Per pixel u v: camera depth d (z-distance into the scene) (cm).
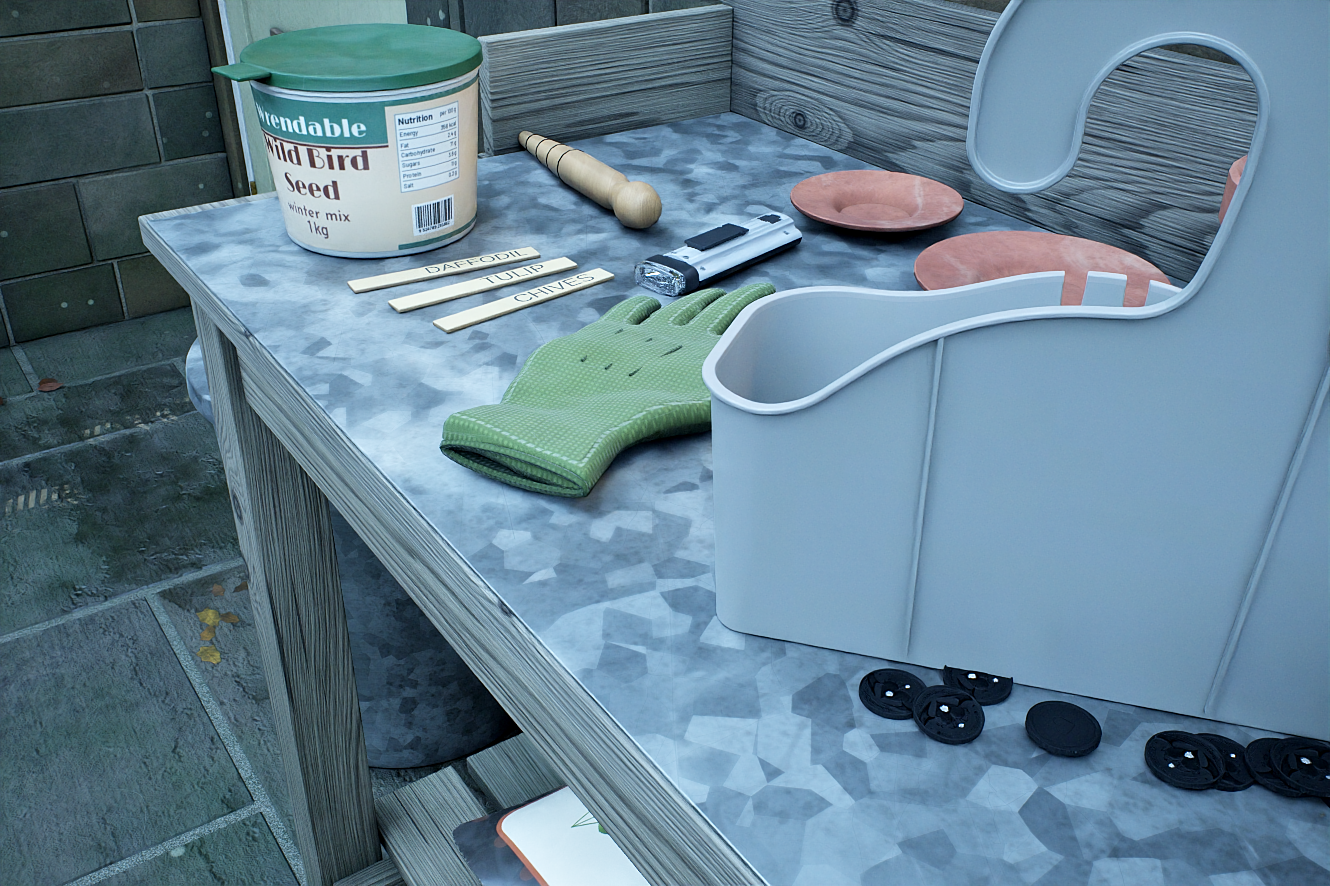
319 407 64.8
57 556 198.7
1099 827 40.2
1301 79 30.4
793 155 101.8
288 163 79.5
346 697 108.1
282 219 88.3
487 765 126.4
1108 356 36.6
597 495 57.2
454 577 53.9
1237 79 72.9
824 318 50.4
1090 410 37.9
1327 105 30.6
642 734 43.8
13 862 146.1
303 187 79.8
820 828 40.1
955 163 92.7
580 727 46.7
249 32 245.5
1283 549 39.1
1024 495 40.6
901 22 93.3
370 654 148.0
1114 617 42.8
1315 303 33.8
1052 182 33.4
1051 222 86.9
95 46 249.7
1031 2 31.0
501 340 71.4
